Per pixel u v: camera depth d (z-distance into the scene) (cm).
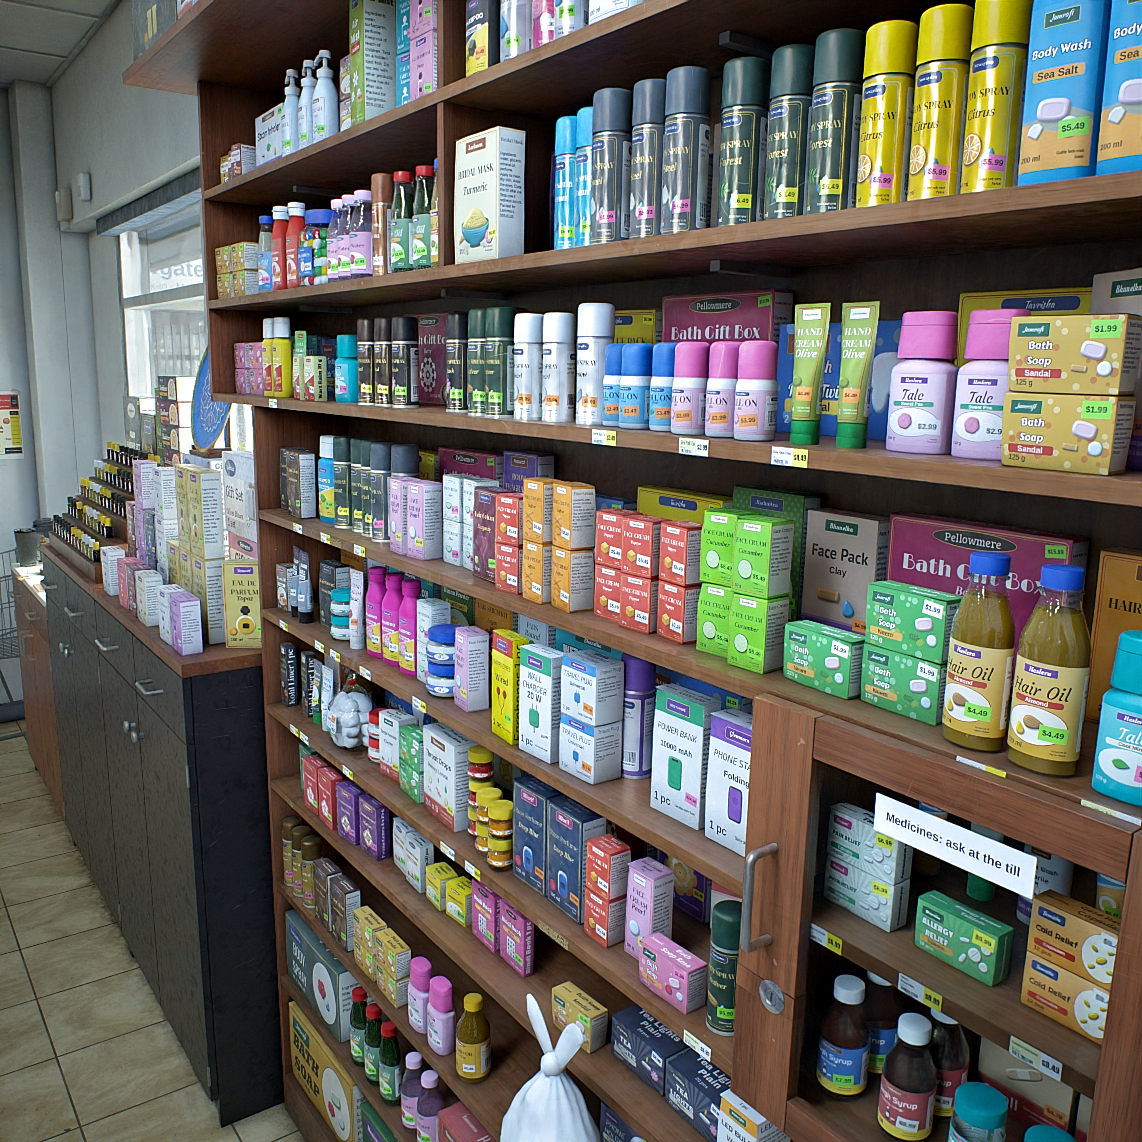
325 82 174.7
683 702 116.9
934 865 107.3
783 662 106.3
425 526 161.0
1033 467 77.0
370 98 160.4
